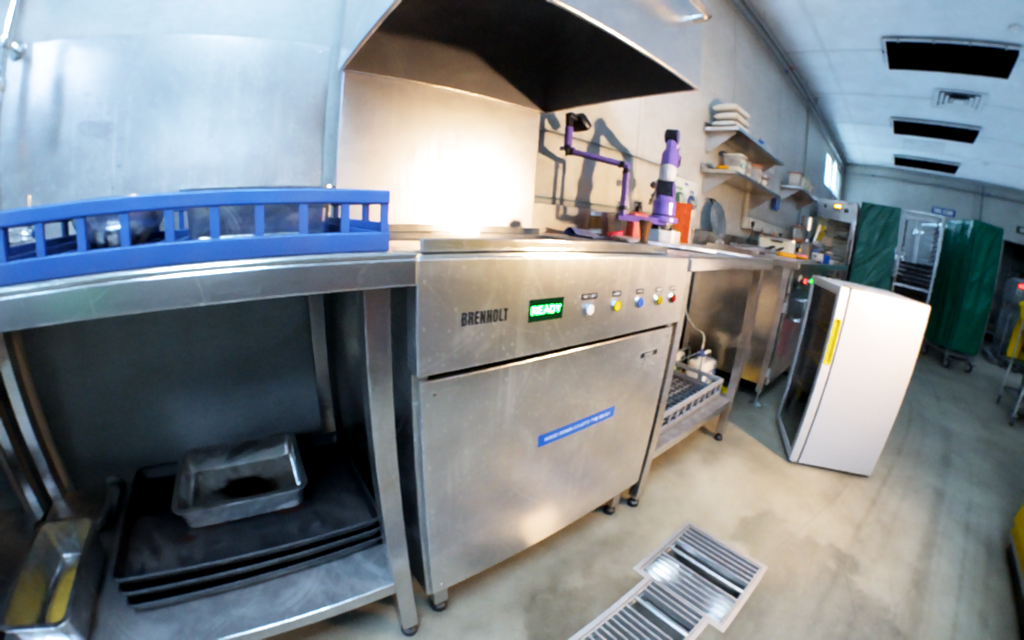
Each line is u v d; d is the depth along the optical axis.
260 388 1.045
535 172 1.406
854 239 4.099
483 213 1.320
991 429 1.614
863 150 4.905
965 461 1.330
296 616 0.561
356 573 0.695
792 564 0.959
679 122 1.989
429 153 1.137
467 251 0.639
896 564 0.849
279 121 0.882
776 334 1.982
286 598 0.594
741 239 2.877
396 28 0.929
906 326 1.173
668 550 1.107
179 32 0.629
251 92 0.808
